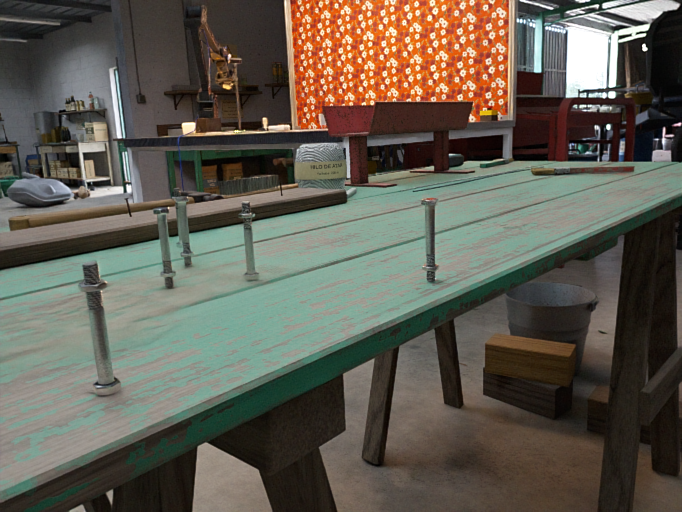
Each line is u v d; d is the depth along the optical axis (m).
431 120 1.418
